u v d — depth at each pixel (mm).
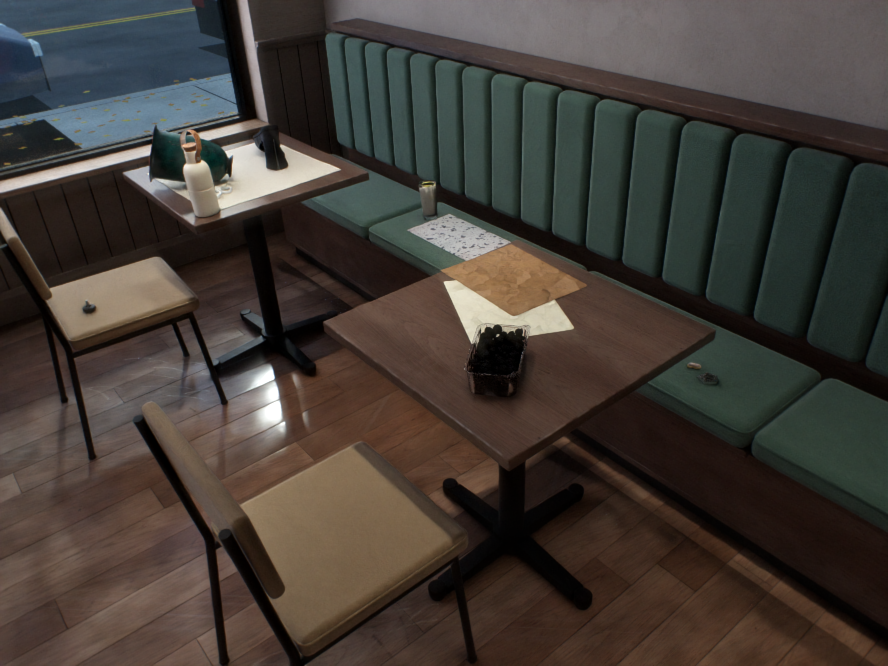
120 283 2596
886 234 1771
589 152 2419
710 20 2127
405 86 3045
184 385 2852
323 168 2650
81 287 2582
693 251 2227
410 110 3092
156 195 2501
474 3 2840
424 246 2744
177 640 1914
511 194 2778
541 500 2275
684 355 1628
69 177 3196
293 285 3489
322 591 1470
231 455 2503
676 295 2432
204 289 3491
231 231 3814
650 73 2348
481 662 1827
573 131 2421
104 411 2736
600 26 2429
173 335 3161
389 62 3066
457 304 1814
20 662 1879
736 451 1891
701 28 2158
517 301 1814
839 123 1924
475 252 2680
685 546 2103
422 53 2987
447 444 2506
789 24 1961
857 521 1688
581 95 2368
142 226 3523
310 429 2601
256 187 2522
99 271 3463
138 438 2598
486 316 1763
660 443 2143
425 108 2992
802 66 1975
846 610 1895
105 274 2658
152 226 3554
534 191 2674
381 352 1655
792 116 1987
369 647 1875
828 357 2088
